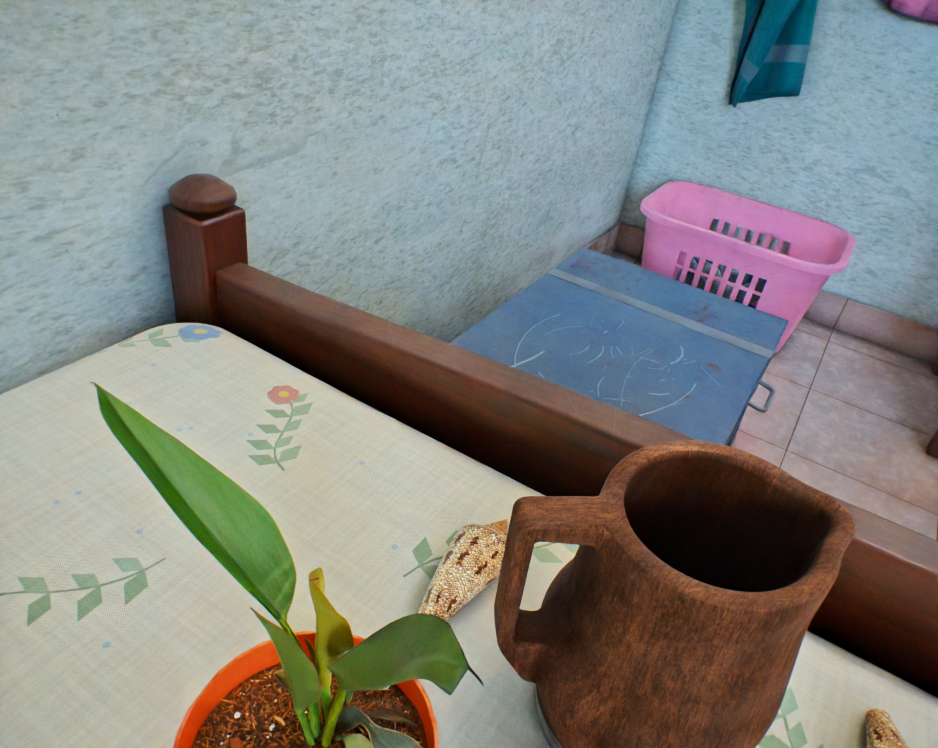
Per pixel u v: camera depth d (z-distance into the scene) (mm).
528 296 1284
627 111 1902
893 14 1674
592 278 1382
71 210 669
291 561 294
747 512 368
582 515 319
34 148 617
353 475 561
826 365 1865
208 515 294
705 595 287
